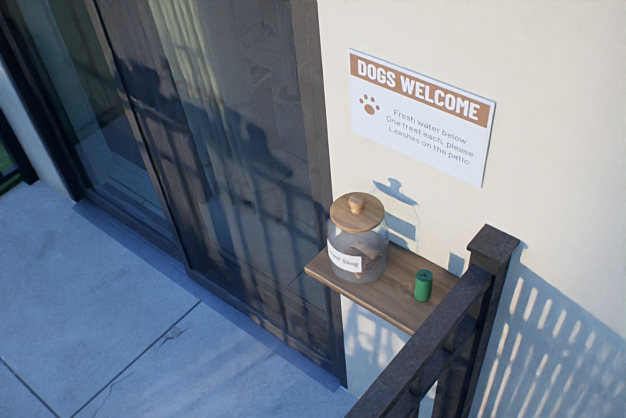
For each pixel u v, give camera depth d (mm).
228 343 2195
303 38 1107
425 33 902
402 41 940
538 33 785
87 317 2315
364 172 1214
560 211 950
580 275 1009
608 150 826
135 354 2192
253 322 2242
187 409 2035
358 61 1019
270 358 2142
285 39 1155
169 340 2221
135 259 2490
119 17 1498
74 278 2447
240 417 2003
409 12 897
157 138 1801
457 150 1002
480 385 1447
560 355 1177
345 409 1995
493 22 817
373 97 1051
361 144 1164
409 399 1088
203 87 1453
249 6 1161
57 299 2382
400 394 941
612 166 838
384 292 1215
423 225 1199
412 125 1033
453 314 1014
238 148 1529
